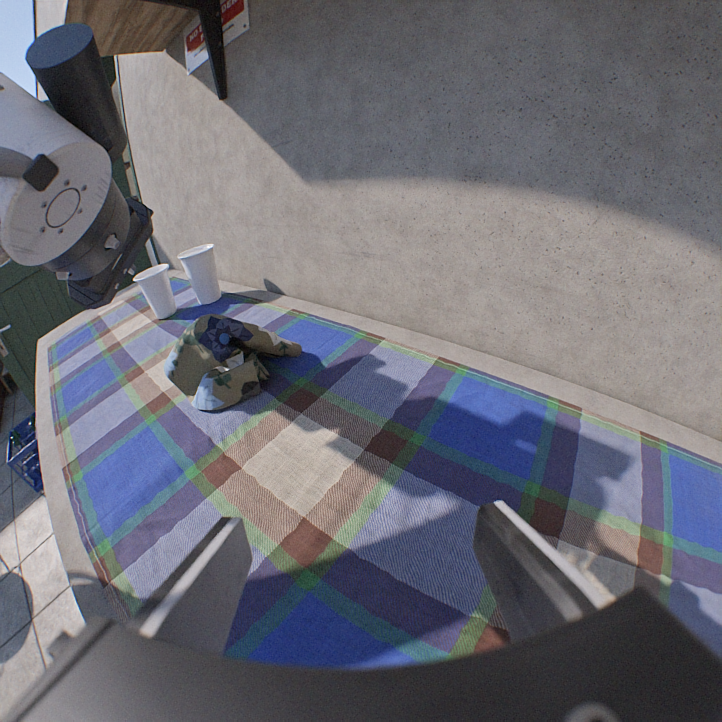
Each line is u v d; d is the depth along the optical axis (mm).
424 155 252
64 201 81
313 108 282
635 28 69
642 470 172
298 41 228
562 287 240
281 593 148
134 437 258
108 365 375
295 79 266
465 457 220
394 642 120
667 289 167
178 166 502
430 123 228
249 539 179
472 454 222
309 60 241
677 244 143
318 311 440
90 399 312
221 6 221
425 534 175
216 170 441
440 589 143
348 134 282
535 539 60
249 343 289
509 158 207
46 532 973
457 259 296
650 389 216
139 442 252
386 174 287
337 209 351
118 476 218
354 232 356
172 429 266
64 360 408
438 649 113
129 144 588
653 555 115
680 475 153
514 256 256
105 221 146
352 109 260
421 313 363
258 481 218
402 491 203
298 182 361
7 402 1964
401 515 188
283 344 315
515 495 187
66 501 189
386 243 338
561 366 279
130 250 235
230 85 316
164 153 508
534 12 105
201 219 551
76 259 143
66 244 101
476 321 321
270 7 204
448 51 170
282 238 439
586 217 192
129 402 303
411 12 156
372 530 181
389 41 189
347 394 291
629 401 238
